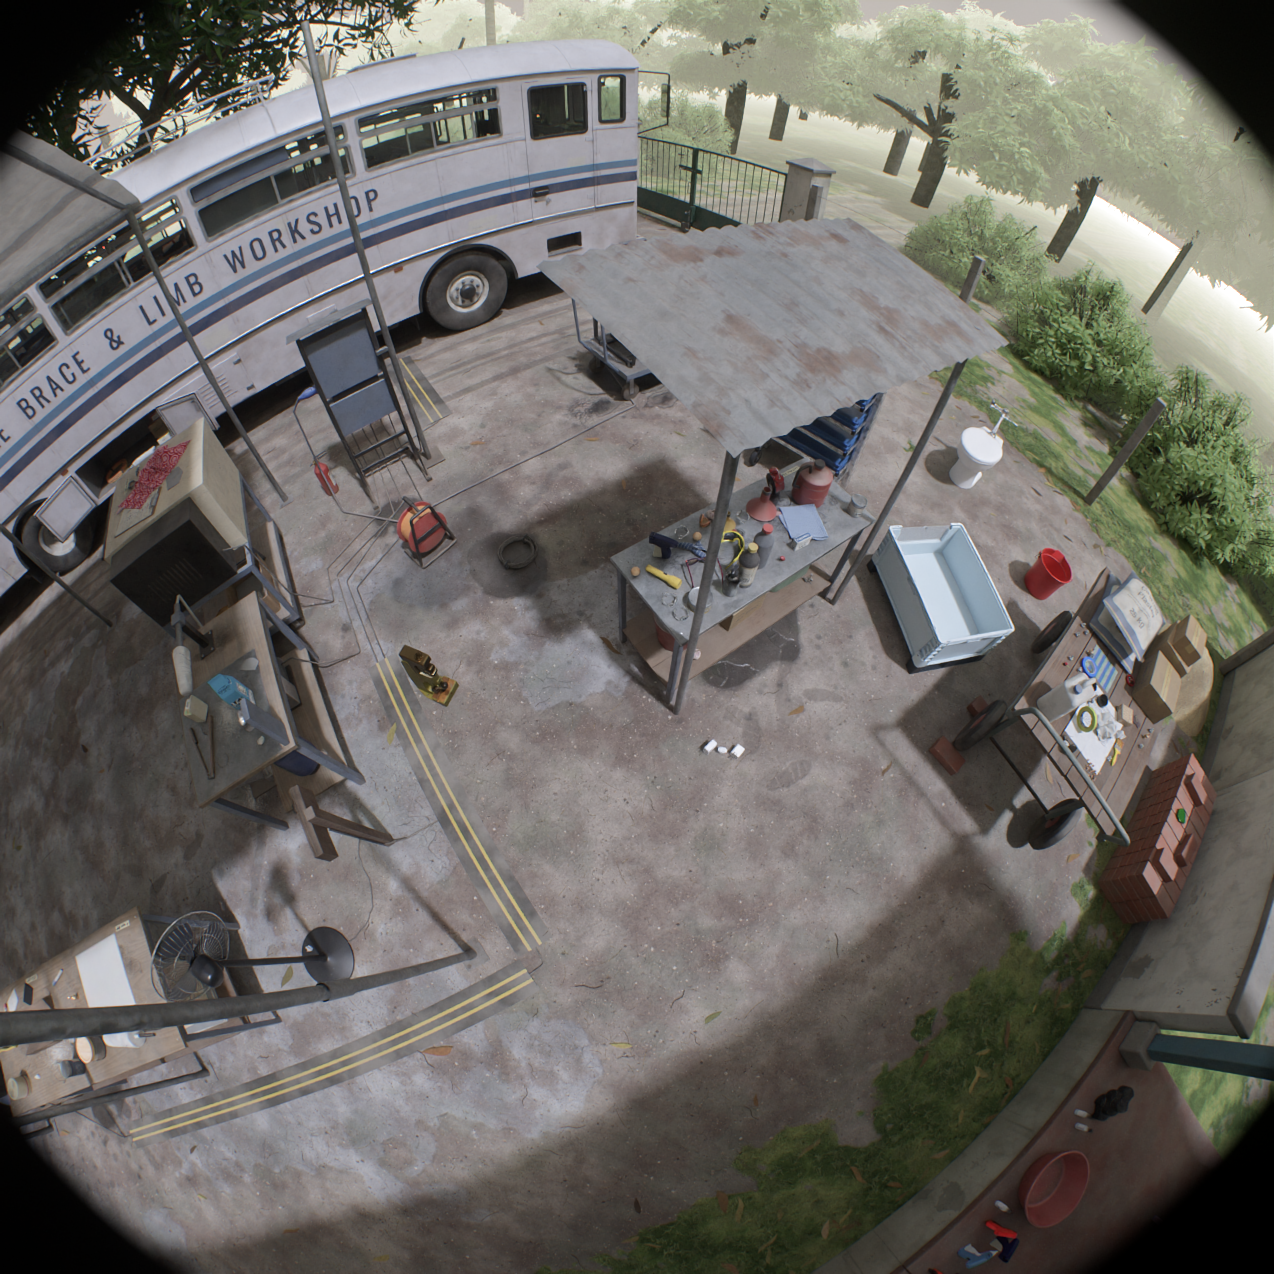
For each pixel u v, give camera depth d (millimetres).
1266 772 1586
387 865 2291
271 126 1977
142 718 2580
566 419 3858
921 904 2190
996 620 2663
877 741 2634
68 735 2447
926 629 2636
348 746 2589
